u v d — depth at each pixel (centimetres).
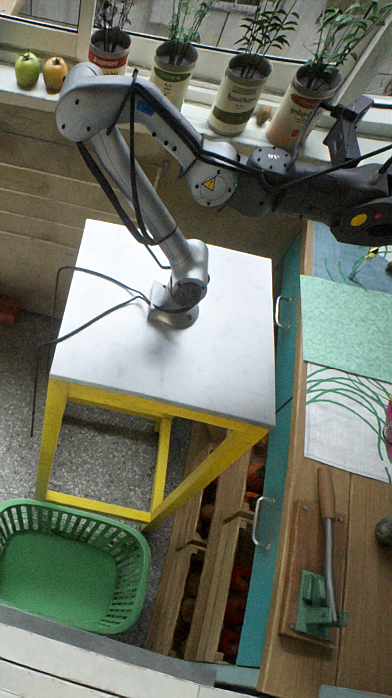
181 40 90.3
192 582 140.9
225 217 125.3
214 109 95.9
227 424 82.7
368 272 95.4
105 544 153.3
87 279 89.6
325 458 78.5
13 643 63.5
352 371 85.0
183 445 174.1
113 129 57.9
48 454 115.6
